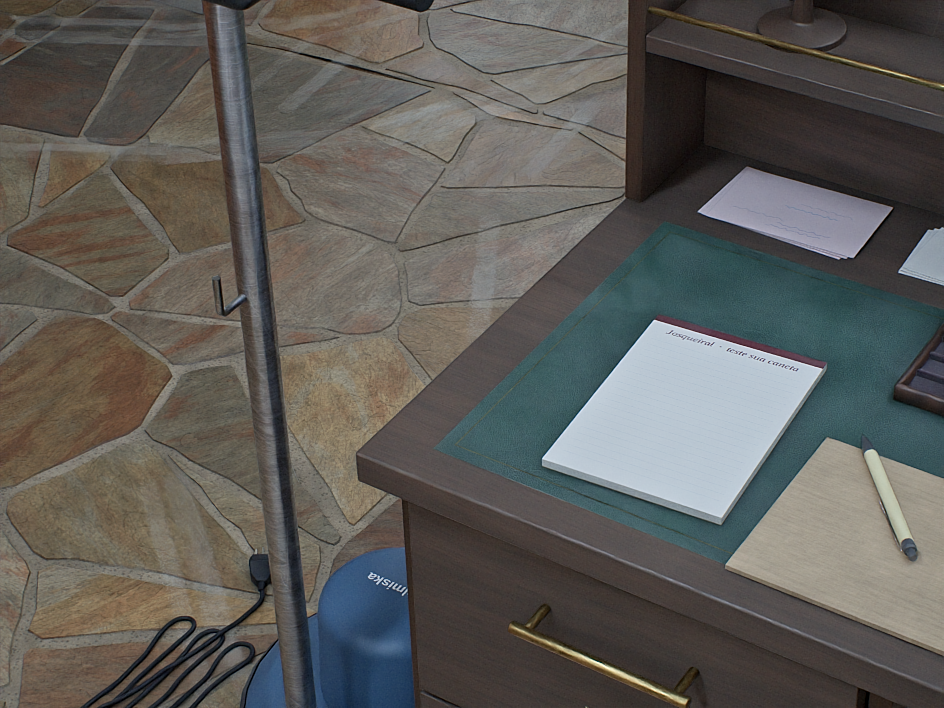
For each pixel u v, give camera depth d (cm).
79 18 386.5
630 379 166.1
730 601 146.8
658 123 185.8
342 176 340.0
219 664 252.2
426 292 313.2
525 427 162.9
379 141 348.3
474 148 345.8
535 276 315.8
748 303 175.3
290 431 287.9
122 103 360.9
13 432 289.1
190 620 257.7
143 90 364.3
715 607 147.5
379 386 295.1
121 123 355.5
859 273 178.3
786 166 191.9
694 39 177.0
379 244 324.3
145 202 335.5
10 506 276.6
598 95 358.6
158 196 336.8
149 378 298.1
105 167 344.7
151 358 301.9
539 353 170.5
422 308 310.3
